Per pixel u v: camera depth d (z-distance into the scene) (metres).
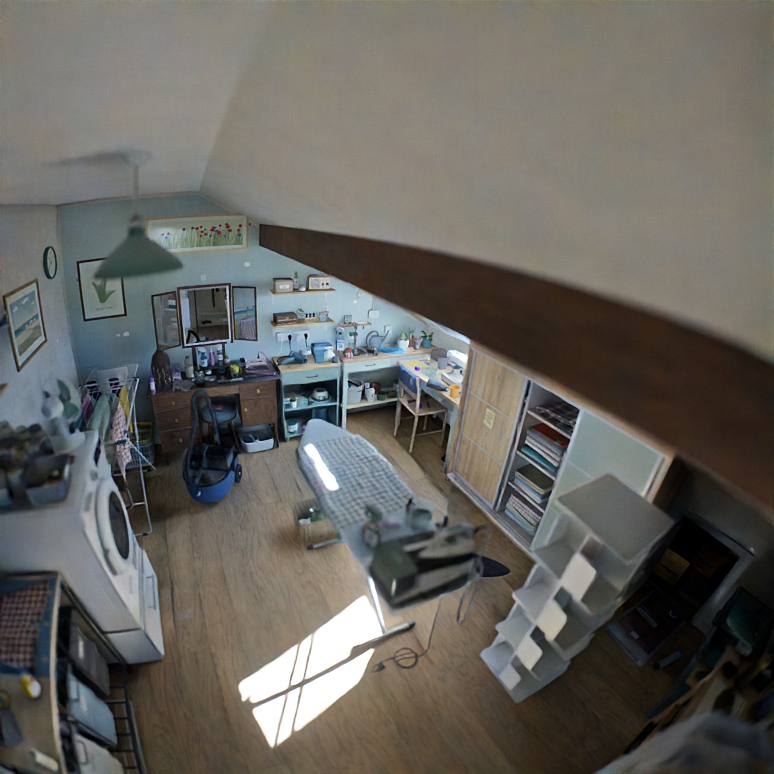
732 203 0.207
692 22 0.095
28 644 0.744
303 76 0.405
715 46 0.098
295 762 1.191
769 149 0.131
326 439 2.311
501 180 0.442
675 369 0.479
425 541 1.458
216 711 1.373
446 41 0.242
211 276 3.177
